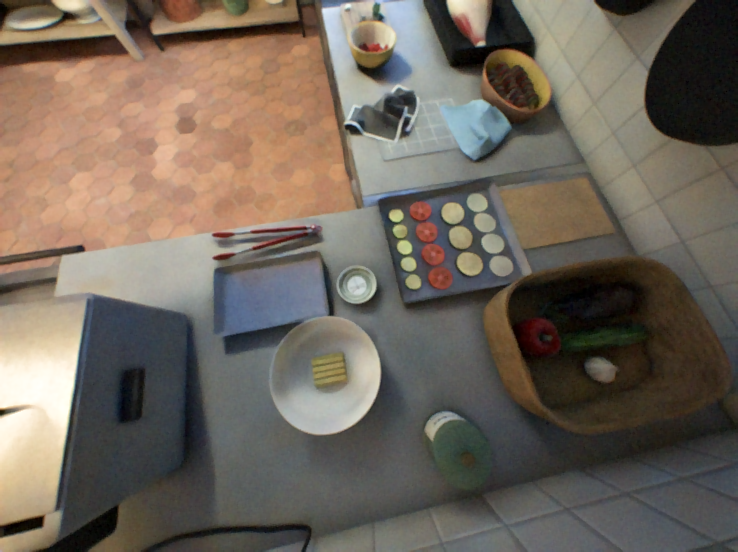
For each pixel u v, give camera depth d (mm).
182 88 1999
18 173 1722
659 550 304
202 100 1965
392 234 636
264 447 489
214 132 1871
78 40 2143
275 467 479
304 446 491
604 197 696
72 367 325
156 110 1923
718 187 482
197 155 1801
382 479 477
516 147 734
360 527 450
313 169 1787
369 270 582
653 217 589
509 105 709
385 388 526
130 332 404
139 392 378
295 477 475
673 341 514
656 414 416
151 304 570
